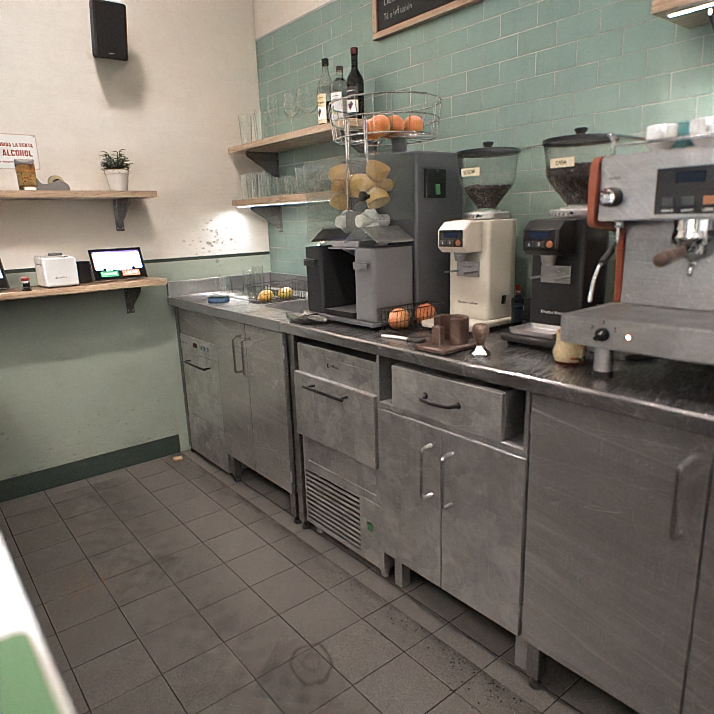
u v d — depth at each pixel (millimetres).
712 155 1136
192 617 1942
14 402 2770
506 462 1508
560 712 1526
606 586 1341
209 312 2747
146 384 3159
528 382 1395
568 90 1871
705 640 1182
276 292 3052
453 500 1689
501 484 1535
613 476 1278
